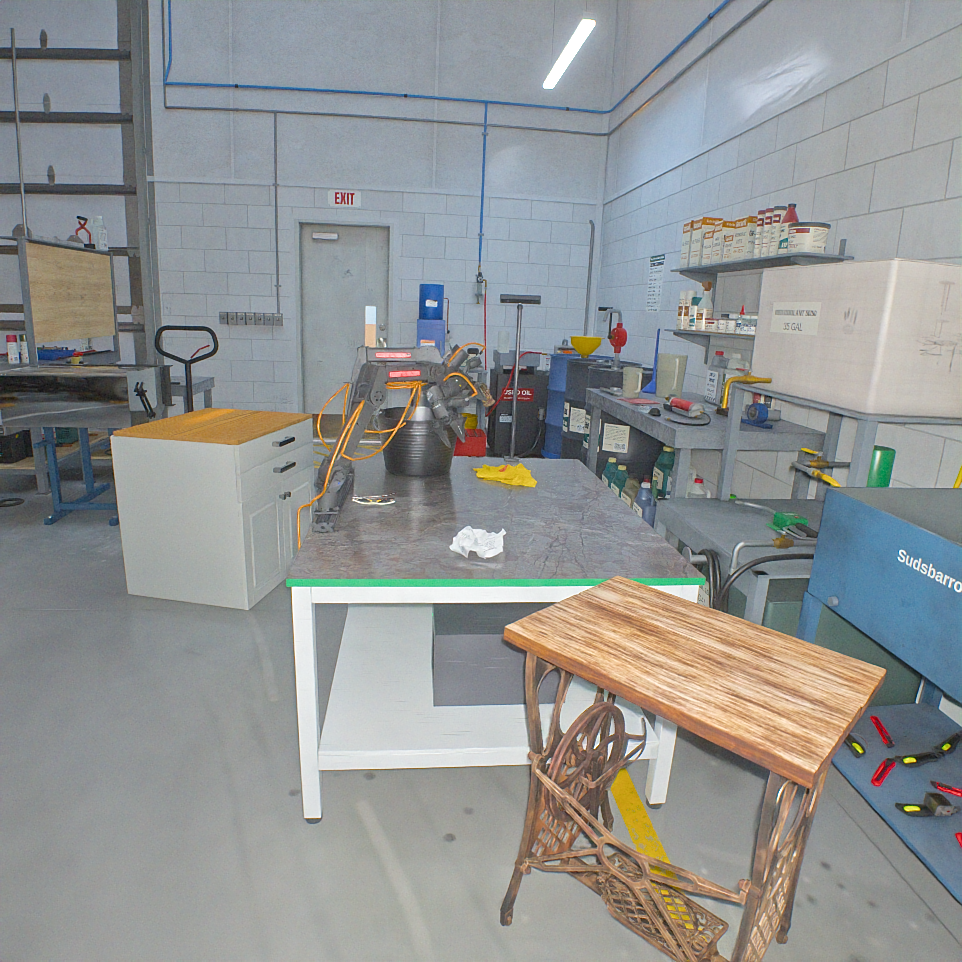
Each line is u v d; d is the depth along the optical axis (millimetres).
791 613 2032
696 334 3934
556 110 5870
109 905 1407
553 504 2188
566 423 5057
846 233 2665
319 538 1770
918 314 1817
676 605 1409
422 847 1644
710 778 1941
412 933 1399
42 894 1415
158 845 1590
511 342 6391
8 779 1765
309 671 1579
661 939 1290
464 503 2154
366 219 5933
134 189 5545
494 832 1705
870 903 1496
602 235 6152
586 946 1384
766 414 2853
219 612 2860
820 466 2082
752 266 3239
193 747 1970
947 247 2130
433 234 6041
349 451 1896
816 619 1860
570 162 6007
